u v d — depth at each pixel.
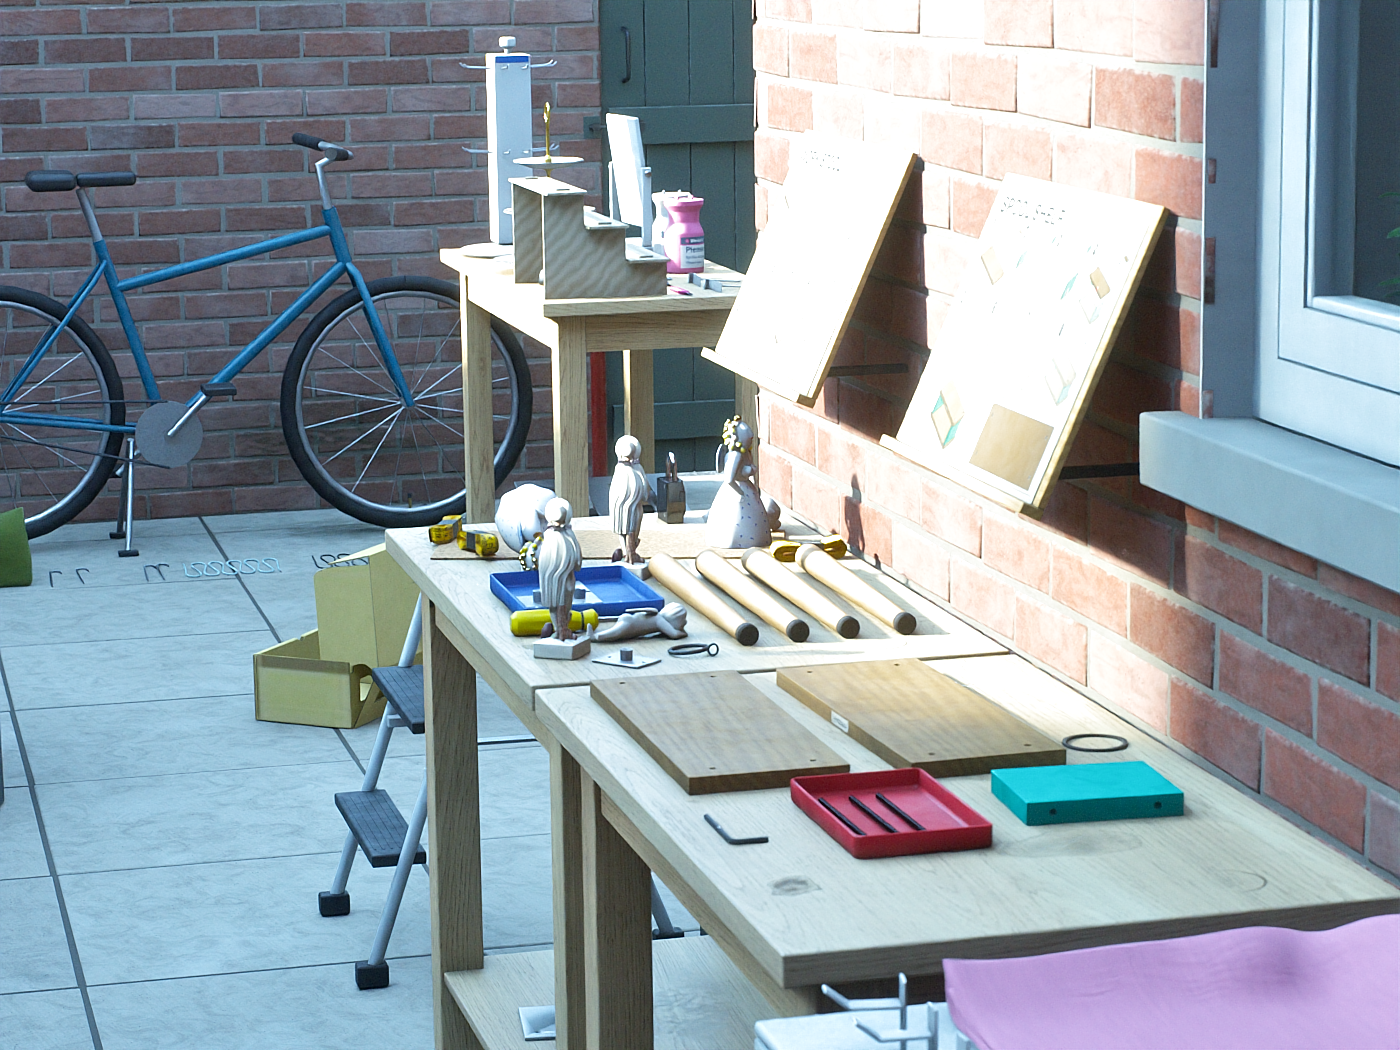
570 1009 3.715
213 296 8.753
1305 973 2.595
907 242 4.071
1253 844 2.955
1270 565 3.092
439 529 4.374
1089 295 3.341
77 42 8.550
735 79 9.034
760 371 4.226
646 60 8.962
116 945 5.196
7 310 8.624
